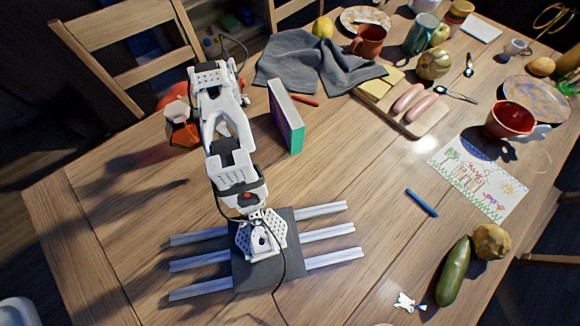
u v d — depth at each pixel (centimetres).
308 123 58.8
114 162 53.1
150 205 48.4
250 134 25.0
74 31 60.6
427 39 62.5
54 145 141.3
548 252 114.7
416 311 40.0
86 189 50.0
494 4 144.2
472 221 47.5
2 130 146.3
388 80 62.2
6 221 119.3
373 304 40.5
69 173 51.7
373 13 79.8
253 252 35.4
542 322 100.9
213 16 185.6
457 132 58.0
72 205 48.3
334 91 63.2
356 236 45.9
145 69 78.5
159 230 46.1
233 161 23.3
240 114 26.1
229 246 44.8
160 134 56.9
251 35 190.1
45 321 99.4
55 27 57.4
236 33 181.7
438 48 59.7
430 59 60.0
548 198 80.2
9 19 78.1
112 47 103.5
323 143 56.1
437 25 64.1
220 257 42.0
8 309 37.7
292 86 63.6
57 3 82.3
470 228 46.8
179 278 42.1
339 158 54.2
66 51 94.6
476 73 68.2
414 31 65.2
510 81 64.7
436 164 53.6
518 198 49.9
